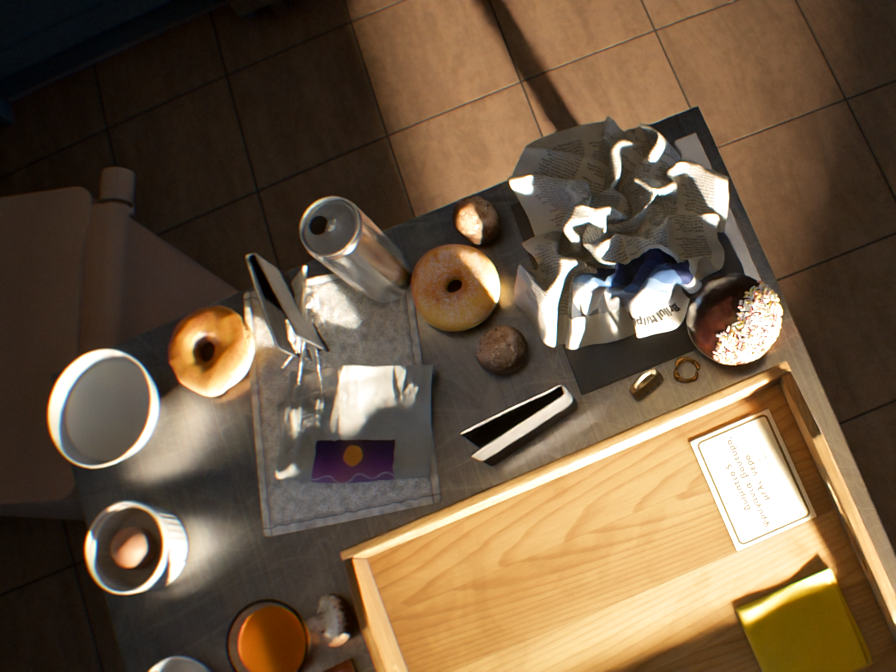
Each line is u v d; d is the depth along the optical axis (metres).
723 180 0.937
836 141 1.962
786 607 0.893
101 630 1.804
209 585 0.926
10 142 2.044
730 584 0.901
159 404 0.967
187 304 1.510
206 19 2.086
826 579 0.896
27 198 1.276
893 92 1.982
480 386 0.959
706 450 0.927
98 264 1.248
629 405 0.949
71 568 1.832
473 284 0.945
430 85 2.024
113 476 0.953
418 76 2.030
